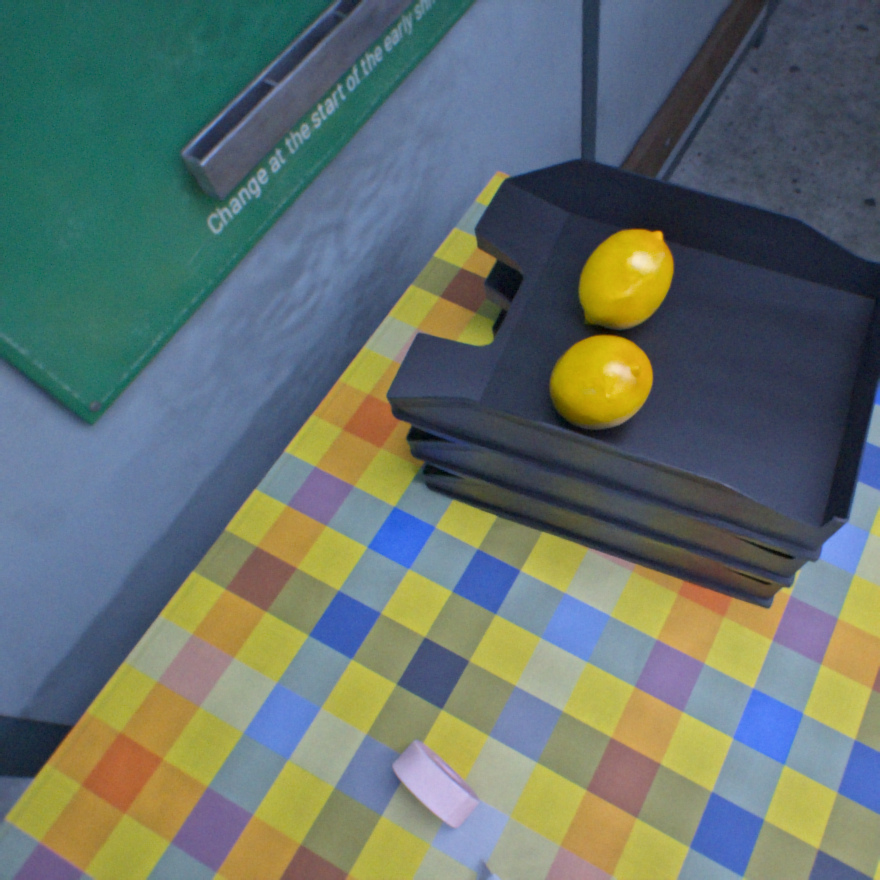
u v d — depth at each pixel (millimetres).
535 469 512
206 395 708
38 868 522
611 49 1243
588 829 537
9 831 531
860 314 557
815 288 567
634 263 487
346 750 557
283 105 569
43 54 434
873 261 532
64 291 511
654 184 540
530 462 506
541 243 579
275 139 576
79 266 513
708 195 532
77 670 710
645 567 619
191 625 595
